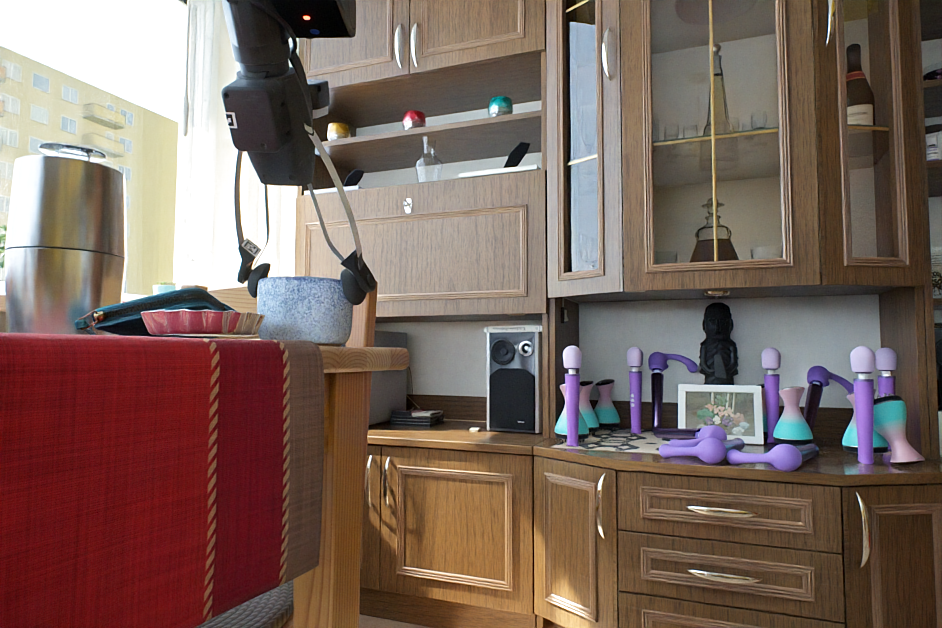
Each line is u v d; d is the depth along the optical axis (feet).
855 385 4.444
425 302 6.164
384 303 6.336
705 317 5.992
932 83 5.013
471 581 5.290
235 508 1.419
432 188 6.212
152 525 1.216
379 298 6.343
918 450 4.702
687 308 6.348
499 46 6.039
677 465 4.348
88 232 2.458
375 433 5.931
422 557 5.488
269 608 2.188
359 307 2.860
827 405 5.833
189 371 1.306
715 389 5.529
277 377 1.554
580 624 4.707
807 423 5.418
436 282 6.132
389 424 6.678
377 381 6.546
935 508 4.048
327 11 1.580
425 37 6.338
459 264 6.052
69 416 1.067
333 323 1.988
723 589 4.193
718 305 5.951
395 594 5.642
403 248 6.293
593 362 6.669
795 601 4.047
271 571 1.515
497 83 6.625
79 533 1.079
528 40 5.931
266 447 1.511
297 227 6.797
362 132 7.936
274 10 1.579
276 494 1.534
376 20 6.584
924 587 4.018
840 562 3.968
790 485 4.099
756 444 5.271
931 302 4.662
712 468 4.263
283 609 2.180
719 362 5.840
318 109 1.922
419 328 7.462
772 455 4.067
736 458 4.235
